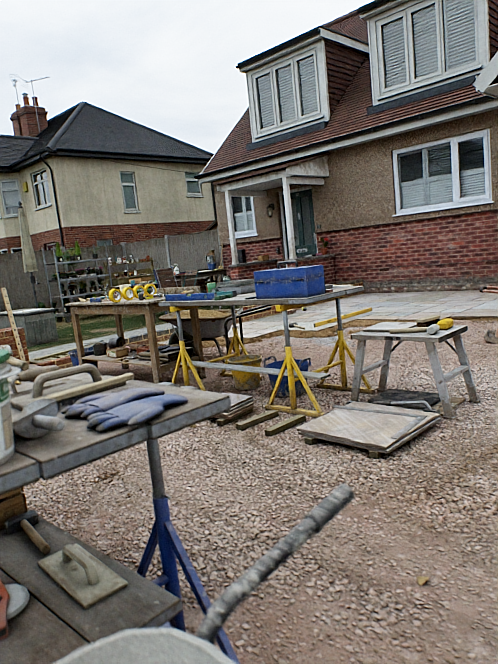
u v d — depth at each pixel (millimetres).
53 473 945
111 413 1107
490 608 1575
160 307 4624
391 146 9869
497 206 8798
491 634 1475
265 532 2149
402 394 3662
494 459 2580
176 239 14663
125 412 1098
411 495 2318
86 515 2449
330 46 11240
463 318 6648
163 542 1489
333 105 11202
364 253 10686
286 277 3483
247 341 6668
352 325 7098
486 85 7145
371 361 4932
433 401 3436
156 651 729
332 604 1672
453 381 3977
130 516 2392
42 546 1597
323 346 5912
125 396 1226
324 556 1935
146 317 4560
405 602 1640
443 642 1462
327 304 9563
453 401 3462
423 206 9722
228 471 2784
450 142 9189
